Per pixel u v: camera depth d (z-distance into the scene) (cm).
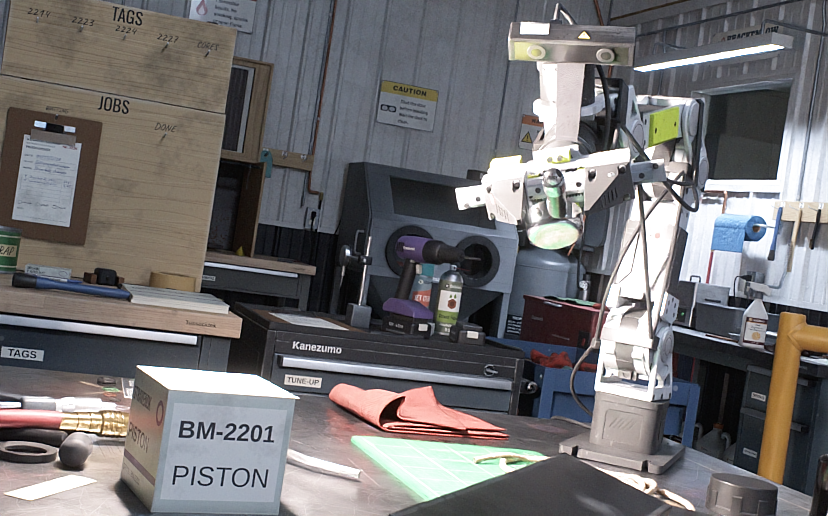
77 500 87.7
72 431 107.0
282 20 651.9
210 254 584.3
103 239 298.8
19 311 239.0
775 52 552.2
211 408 89.1
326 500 99.5
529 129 704.1
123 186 299.7
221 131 307.3
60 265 295.6
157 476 87.5
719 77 594.2
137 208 301.2
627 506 44.6
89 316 243.7
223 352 257.1
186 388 88.8
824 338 355.3
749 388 447.7
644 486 122.4
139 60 299.2
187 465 88.6
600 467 135.7
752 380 446.6
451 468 120.0
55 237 294.2
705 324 517.9
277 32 651.6
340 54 664.3
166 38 301.2
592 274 697.5
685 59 548.6
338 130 666.6
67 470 96.4
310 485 104.2
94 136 296.1
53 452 98.8
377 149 675.0
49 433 103.7
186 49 303.1
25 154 290.7
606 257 683.6
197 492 89.1
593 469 48.2
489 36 694.3
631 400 143.9
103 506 87.1
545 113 118.6
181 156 304.2
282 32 652.4
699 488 131.8
